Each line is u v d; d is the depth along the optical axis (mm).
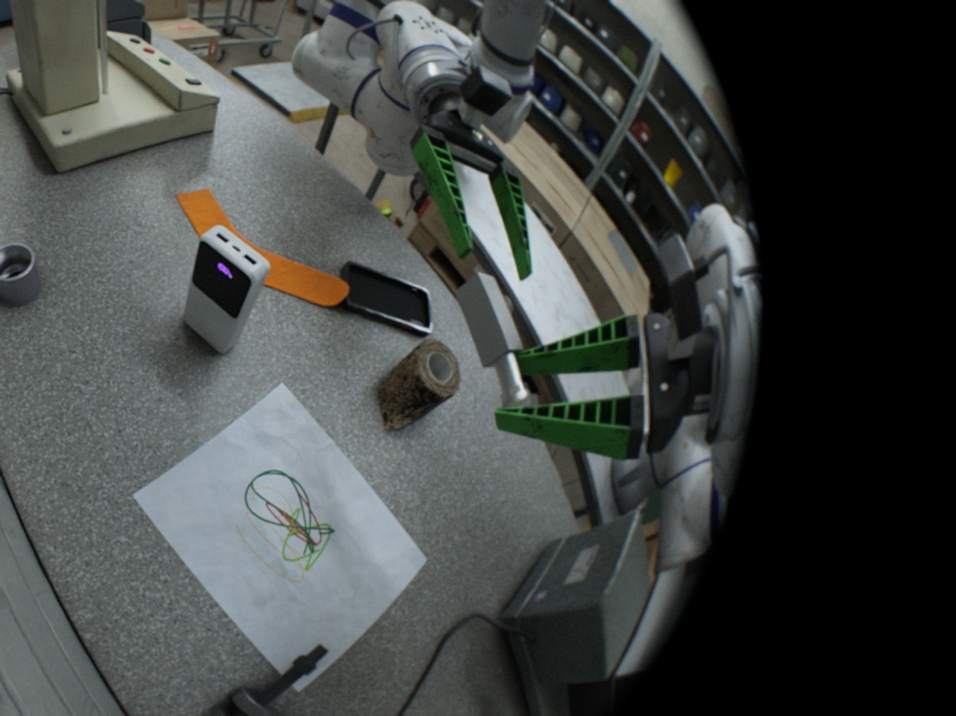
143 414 451
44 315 517
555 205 956
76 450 430
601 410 124
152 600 346
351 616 318
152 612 339
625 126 945
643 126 784
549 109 1581
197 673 300
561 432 147
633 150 1115
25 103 682
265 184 646
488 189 712
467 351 482
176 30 2277
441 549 343
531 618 206
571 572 198
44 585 341
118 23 816
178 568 363
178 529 385
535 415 169
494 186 297
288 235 588
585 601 135
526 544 316
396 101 422
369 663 281
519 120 555
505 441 404
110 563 367
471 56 257
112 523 389
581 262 879
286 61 2807
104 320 513
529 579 271
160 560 368
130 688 292
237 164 671
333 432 434
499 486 371
